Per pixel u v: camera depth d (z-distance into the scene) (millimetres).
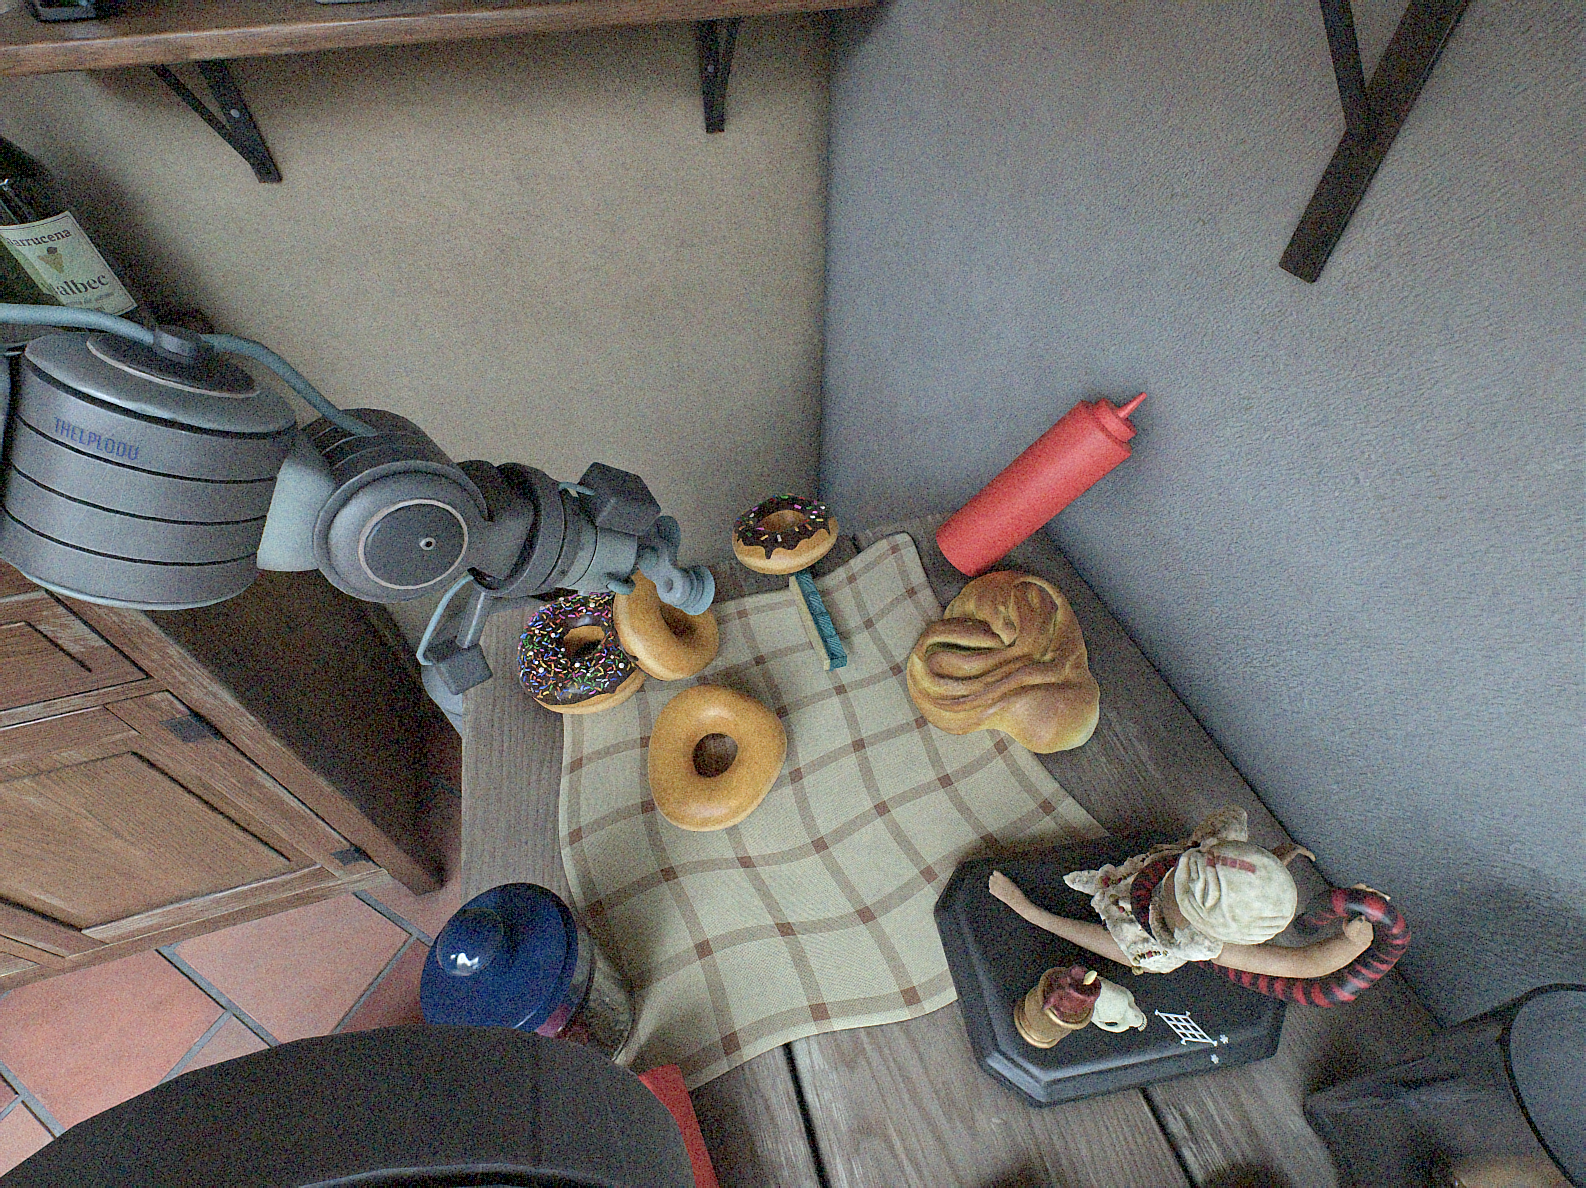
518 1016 290
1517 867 347
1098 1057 364
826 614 570
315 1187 51
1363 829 424
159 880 1022
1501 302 302
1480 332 312
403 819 1220
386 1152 53
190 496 232
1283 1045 386
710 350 1157
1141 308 499
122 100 750
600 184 938
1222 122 407
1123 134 479
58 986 1194
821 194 1030
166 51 595
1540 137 279
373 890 1292
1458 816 369
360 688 1174
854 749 510
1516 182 289
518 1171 57
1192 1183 354
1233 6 385
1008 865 429
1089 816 473
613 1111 67
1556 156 276
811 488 1443
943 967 413
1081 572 640
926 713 517
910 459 958
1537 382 297
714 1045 389
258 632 916
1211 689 518
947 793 486
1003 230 635
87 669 725
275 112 792
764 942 424
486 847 466
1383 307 348
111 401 212
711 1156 358
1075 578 619
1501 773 344
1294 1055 383
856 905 437
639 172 941
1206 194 428
